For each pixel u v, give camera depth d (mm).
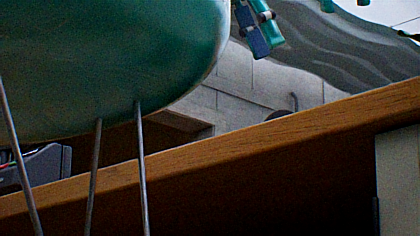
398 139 1220
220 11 1010
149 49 977
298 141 1293
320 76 5974
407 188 1190
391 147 1224
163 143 6640
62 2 892
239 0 1651
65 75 1018
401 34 1324
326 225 1689
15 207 1676
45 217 1675
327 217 1640
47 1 888
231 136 1376
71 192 1583
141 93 1068
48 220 1693
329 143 1294
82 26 925
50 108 1105
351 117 1242
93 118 1137
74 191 1578
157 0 933
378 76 5964
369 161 1362
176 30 969
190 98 5433
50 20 912
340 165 1379
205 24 995
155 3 933
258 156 1347
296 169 1398
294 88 6044
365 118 1226
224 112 5581
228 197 1535
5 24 914
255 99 5769
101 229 1741
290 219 1654
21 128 1170
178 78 1048
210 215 1636
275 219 1655
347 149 1315
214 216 1642
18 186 1863
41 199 1632
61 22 916
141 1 923
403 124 1225
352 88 6065
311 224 1683
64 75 1018
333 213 1616
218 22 1015
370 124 1226
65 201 1588
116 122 1160
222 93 5611
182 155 1432
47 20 912
